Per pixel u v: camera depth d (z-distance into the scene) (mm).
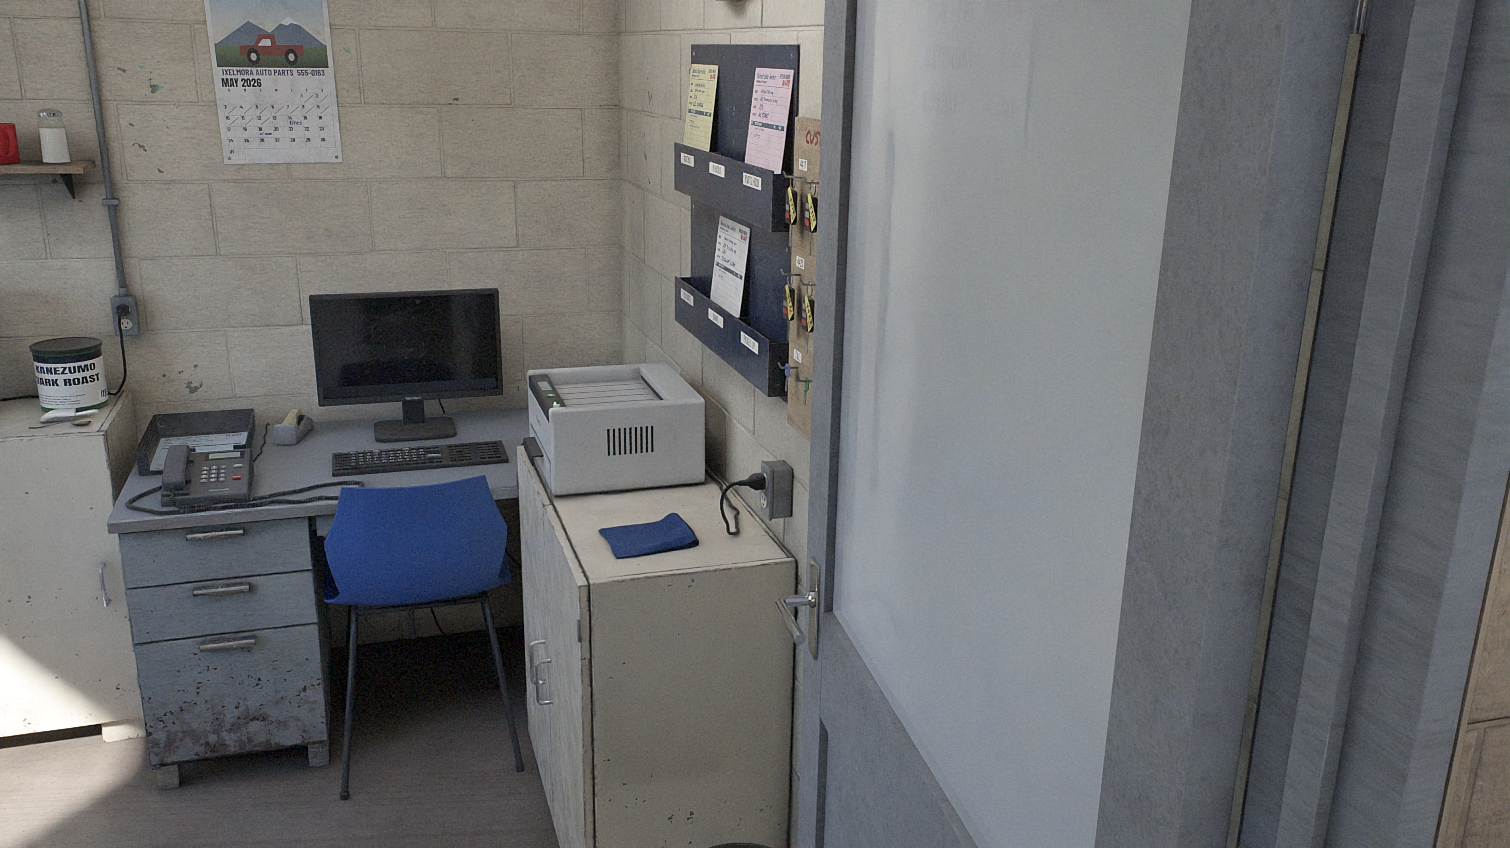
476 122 3502
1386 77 685
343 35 3335
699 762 2415
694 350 2984
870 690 1554
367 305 3350
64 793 3065
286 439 3348
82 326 3342
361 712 3450
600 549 2387
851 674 1638
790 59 2181
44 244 3261
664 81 3071
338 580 2956
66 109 3189
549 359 3762
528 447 2773
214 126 3302
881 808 1530
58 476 3035
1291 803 783
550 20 3486
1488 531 671
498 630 3946
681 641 2326
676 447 2697
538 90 3529
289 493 2993
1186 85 793
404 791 3090
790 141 2212
